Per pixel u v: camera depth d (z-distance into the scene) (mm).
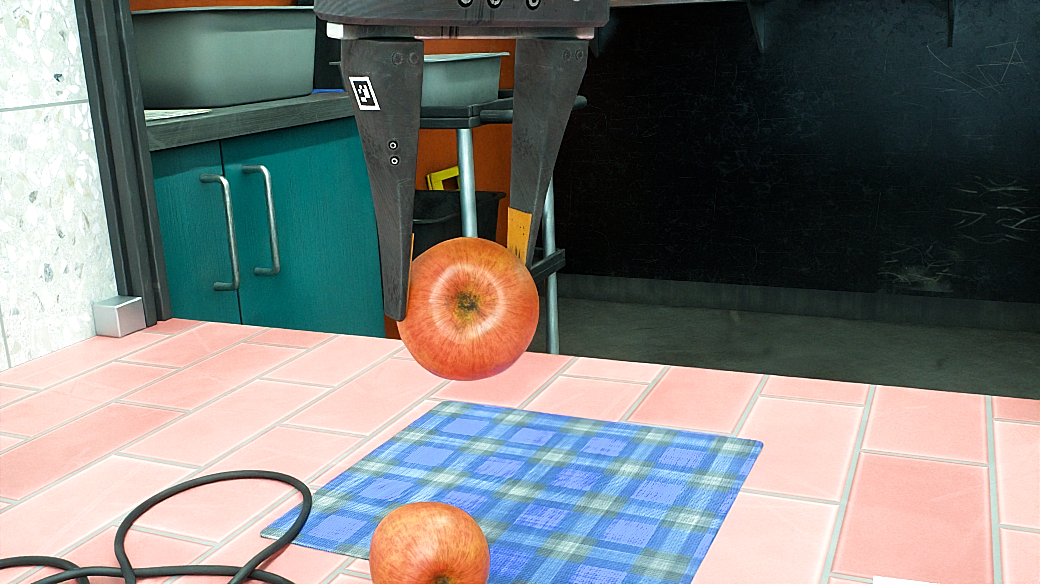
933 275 3373
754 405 811
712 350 3258
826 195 3451
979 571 557
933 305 3397
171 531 645
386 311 423
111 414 855
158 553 618
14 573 601
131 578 570
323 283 1708
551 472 704
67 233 1048
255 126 1487
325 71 2550
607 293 3886
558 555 593
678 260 3732
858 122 3347
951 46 3165
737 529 616
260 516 660
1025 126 3144
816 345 3260
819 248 3507
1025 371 2942
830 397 821
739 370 3062
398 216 398
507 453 738
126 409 865
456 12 376
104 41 1032
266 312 1572
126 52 1056
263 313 1566
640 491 669
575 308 3812
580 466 711
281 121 1543
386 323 3011
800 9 3331
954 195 3282
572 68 435
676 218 3694
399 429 795
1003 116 3162
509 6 393
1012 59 3111
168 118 1367
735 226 3611
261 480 714
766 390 842
